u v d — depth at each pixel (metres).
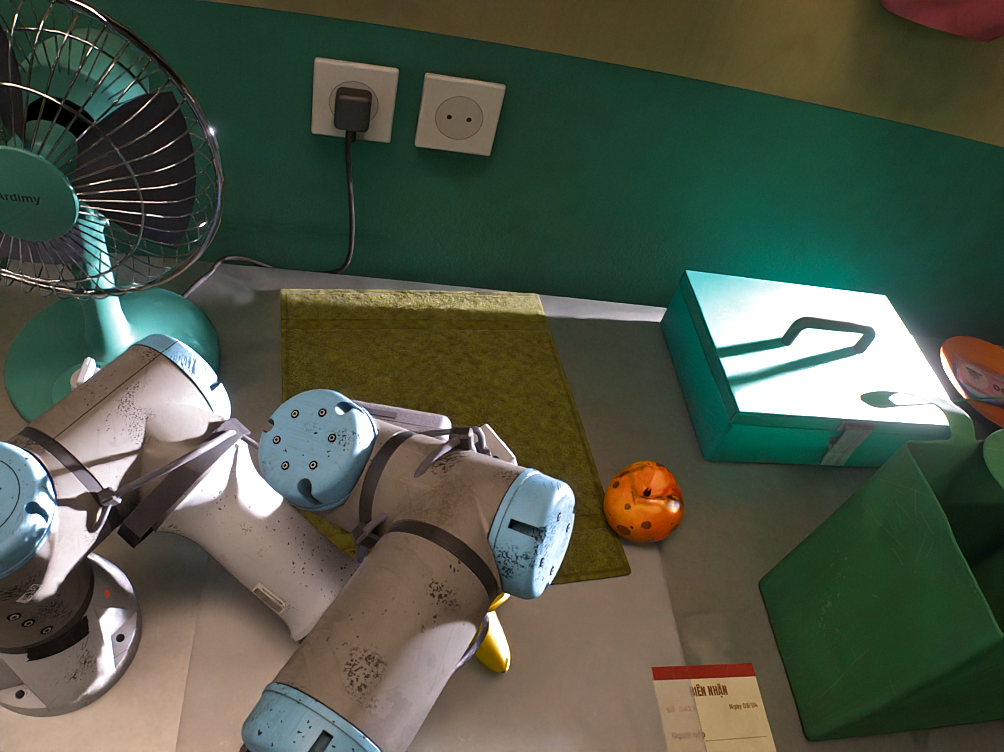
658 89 0.743
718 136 0.791
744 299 0.845
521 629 0.608
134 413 0.453
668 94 0.749
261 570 0.477
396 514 0.353
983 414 0.905
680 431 0.803
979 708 0.558
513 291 0.948
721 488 0.759
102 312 0.636
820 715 0.572
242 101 0.718
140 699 0.507
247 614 0.568
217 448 0.473
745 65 0.730
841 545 0.570
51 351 0.666
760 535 0.727
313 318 0.800
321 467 0.355
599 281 0.946
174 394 0.474
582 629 0.619
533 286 0.944
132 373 0.468
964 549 0.680
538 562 0.333
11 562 0.370
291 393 0.724
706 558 0.695
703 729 0.575
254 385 0.726
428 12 0.668
